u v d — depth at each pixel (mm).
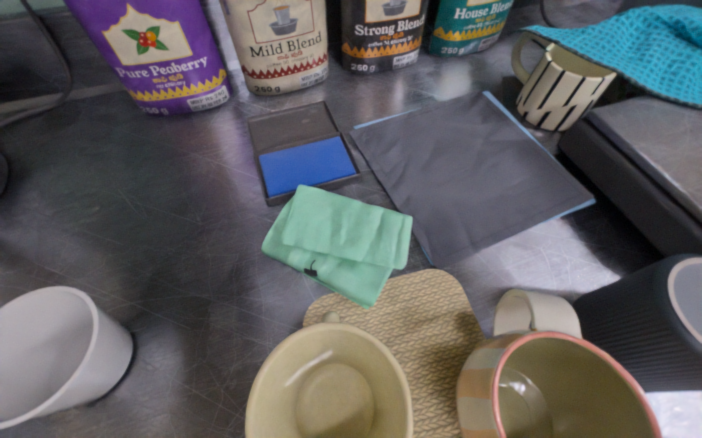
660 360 195
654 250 308
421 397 236
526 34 416
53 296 225
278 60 387
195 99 392
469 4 415
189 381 245
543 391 228
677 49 340
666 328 185
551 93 363
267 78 402
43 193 341
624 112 321
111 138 386
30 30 357
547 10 564
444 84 447
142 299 279
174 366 250
